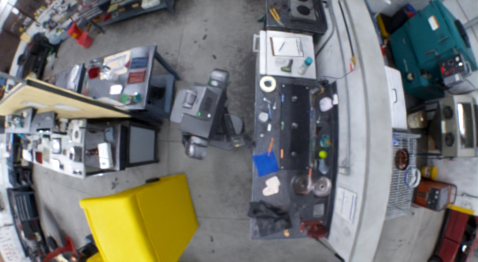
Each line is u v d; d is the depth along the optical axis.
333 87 1.446
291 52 1.526
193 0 2.440
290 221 1.443
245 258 2.291
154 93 2.109
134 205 1.103
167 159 2.344
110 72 1.346
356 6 0.968
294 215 1.448
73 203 2.309
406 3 1.689
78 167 1.462
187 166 2.340
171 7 2.228
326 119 1.477
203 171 2.338
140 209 1.166
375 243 0.905
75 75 1.466
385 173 0.923
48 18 1.513
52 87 0.586
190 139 0.907
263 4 2.432
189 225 2.000
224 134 1.210
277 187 1.439
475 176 0.967
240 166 2.340
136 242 1.020
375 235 0.907
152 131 2.146
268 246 2.298
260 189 1.457
